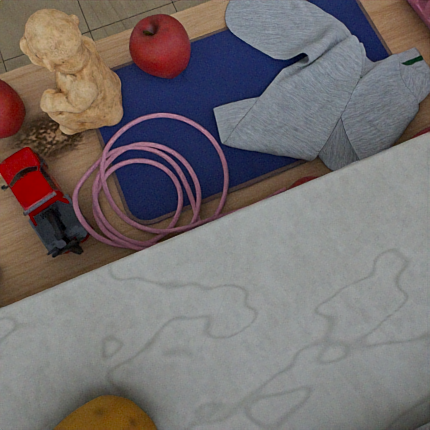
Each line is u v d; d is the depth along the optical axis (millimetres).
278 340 249
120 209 426
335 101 438
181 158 433
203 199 426
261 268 261
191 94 459
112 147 442
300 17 483
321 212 271
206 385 242
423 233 267
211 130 447
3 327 251
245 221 269
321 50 446
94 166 431
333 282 258
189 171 430
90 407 214
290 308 254
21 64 1390
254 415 238
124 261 262
